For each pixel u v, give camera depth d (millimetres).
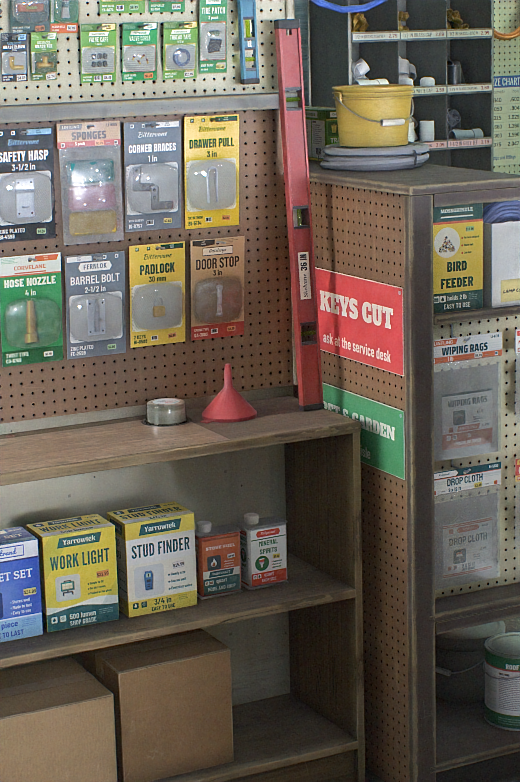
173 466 4120
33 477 3580
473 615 3960
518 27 6900
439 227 3757
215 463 4171
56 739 3740
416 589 3872
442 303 3796
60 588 3767
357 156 4052
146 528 3833
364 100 4046
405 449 3863
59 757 3751
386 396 3910
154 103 3824
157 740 3882
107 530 3793
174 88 3920
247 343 4125
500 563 4076
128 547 3821
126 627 3792
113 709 3790
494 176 3842
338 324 4062
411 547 3852
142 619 3840
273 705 4309
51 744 3736
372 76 6579
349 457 3956
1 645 3702
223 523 4211
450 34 6480
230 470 4193
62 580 3766
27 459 3664
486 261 3843
